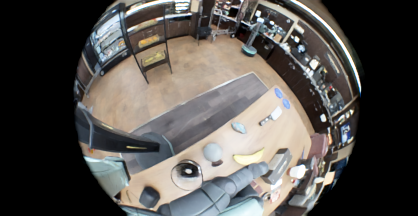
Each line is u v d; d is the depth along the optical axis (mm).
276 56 2305
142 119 1099
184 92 1506
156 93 1370
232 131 427
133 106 1137
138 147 420
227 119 1439
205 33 2126
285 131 492
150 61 1261
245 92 1807
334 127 1051
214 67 1975
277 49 2141
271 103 580
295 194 555
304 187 442
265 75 2332
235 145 395
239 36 3224
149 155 712
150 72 1550
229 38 3145
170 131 1150
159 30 1779
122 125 915
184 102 1417
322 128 1459
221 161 318
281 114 555
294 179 293
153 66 1227
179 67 1766
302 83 1908
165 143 873
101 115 734
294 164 372
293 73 2064
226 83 1806
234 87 1804
